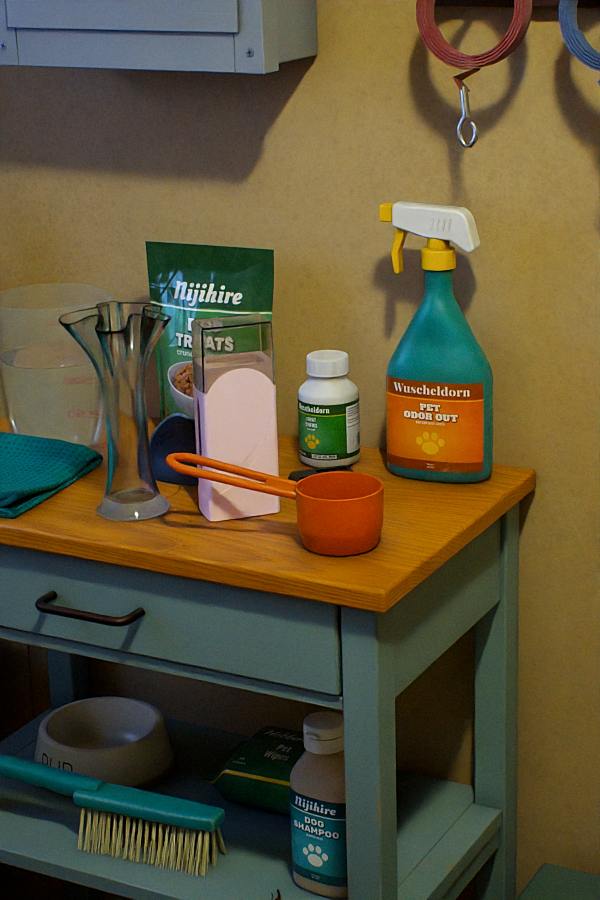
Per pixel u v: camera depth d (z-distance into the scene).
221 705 2.128
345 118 1.833
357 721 1.613
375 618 1.573
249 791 1.918
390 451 1.820
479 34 1.740
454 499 1.757
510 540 1.839
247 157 1.900
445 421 1.779
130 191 1.982
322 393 1.831
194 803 1.833
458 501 1.751
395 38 1.782
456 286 1.828
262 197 1.905
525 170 1.757
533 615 1.894
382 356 1.891
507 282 1.800
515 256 1.788
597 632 1.864
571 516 1.840
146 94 1.936
